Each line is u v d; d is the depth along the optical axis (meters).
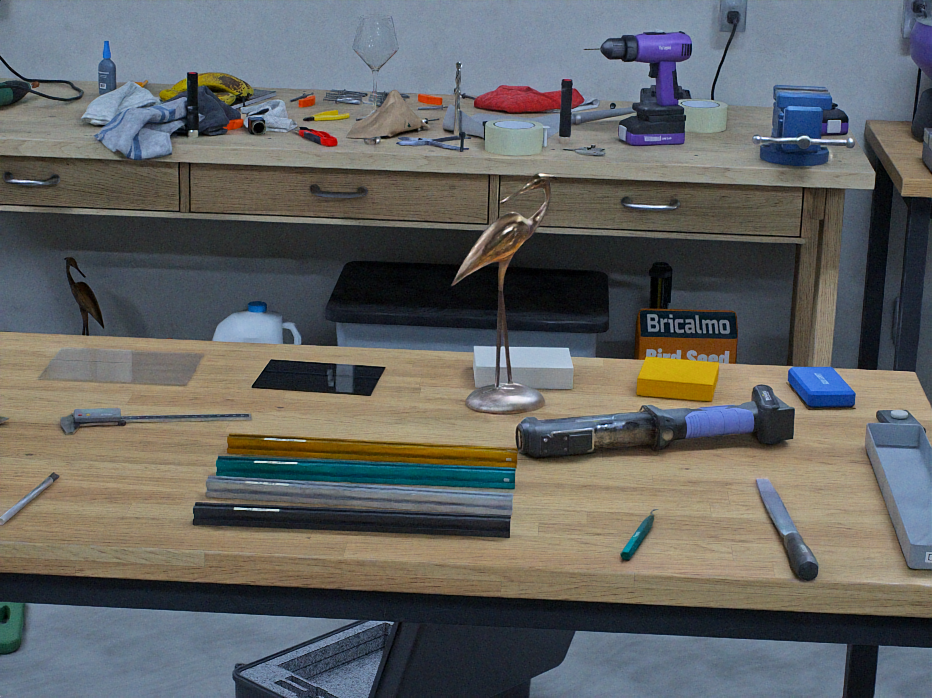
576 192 4.237
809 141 4.036
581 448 2.589
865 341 4.826
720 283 4.889
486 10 4.737
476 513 2.412
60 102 4.562
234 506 2.361
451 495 2.409
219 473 2.497
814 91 4.118
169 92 4.518
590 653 4.112
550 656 3.724
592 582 2.271
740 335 4.923
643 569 2.272
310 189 4.262
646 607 2.313
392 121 4.301
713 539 2.358
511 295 4.540
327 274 4.936
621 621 2.320
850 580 2.259
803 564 2.243
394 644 3.388
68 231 4.941
